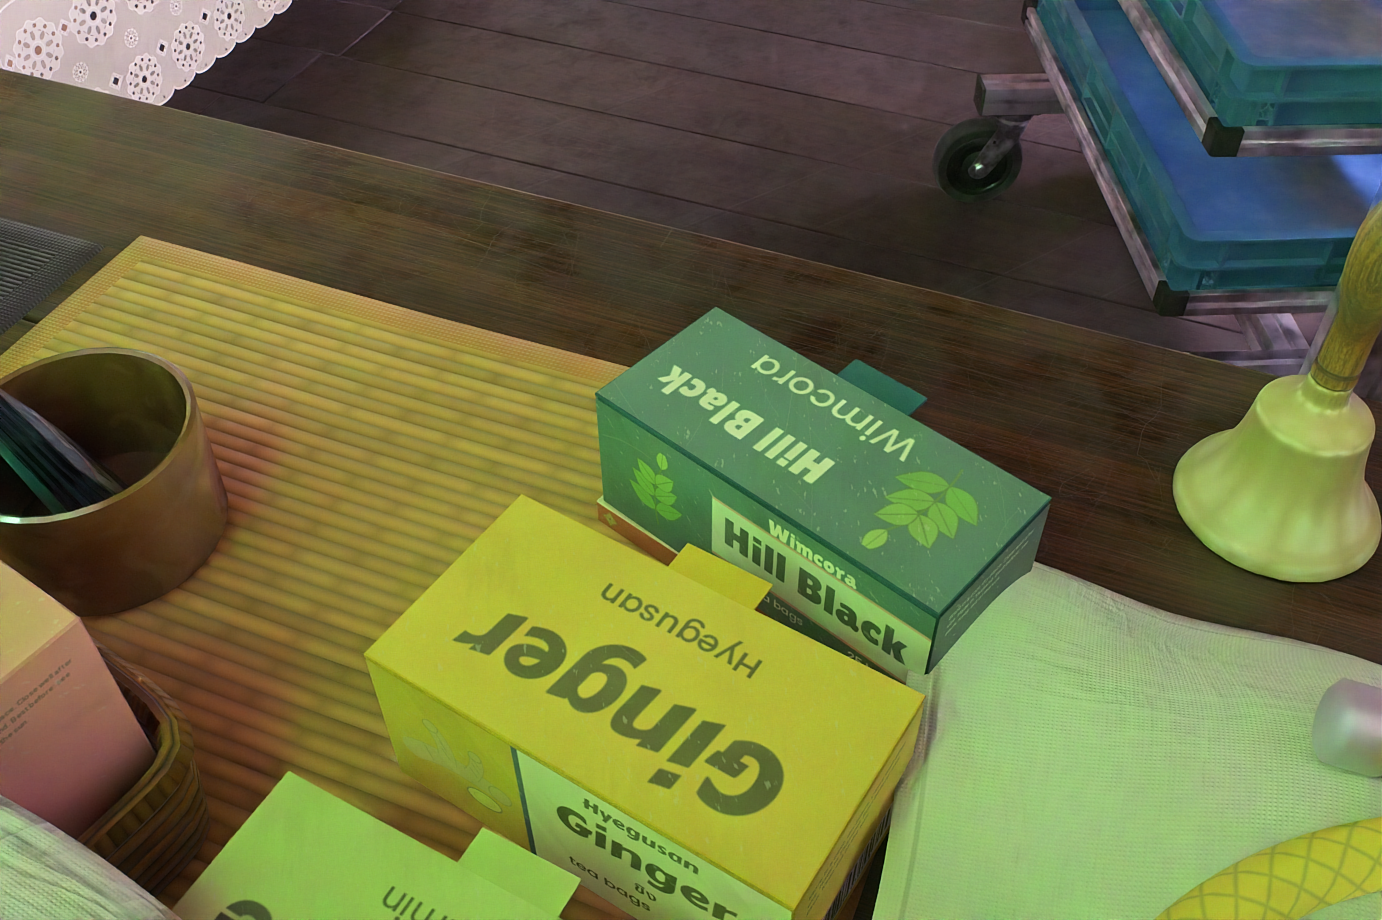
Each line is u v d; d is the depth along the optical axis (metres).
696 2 2.326
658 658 0.393
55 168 0.709
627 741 0.373
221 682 0.469
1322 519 0.496
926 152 1.984
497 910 0.342
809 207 1.884
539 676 0.389
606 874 0.396
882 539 0.423
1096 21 1.668
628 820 0.361
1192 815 0.360
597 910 0.408
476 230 0.666
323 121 2.056
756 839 0.352
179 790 0.391
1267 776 0.362
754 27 2.260
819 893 0.360
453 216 0.674
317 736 0.453
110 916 0.305
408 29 2.264
